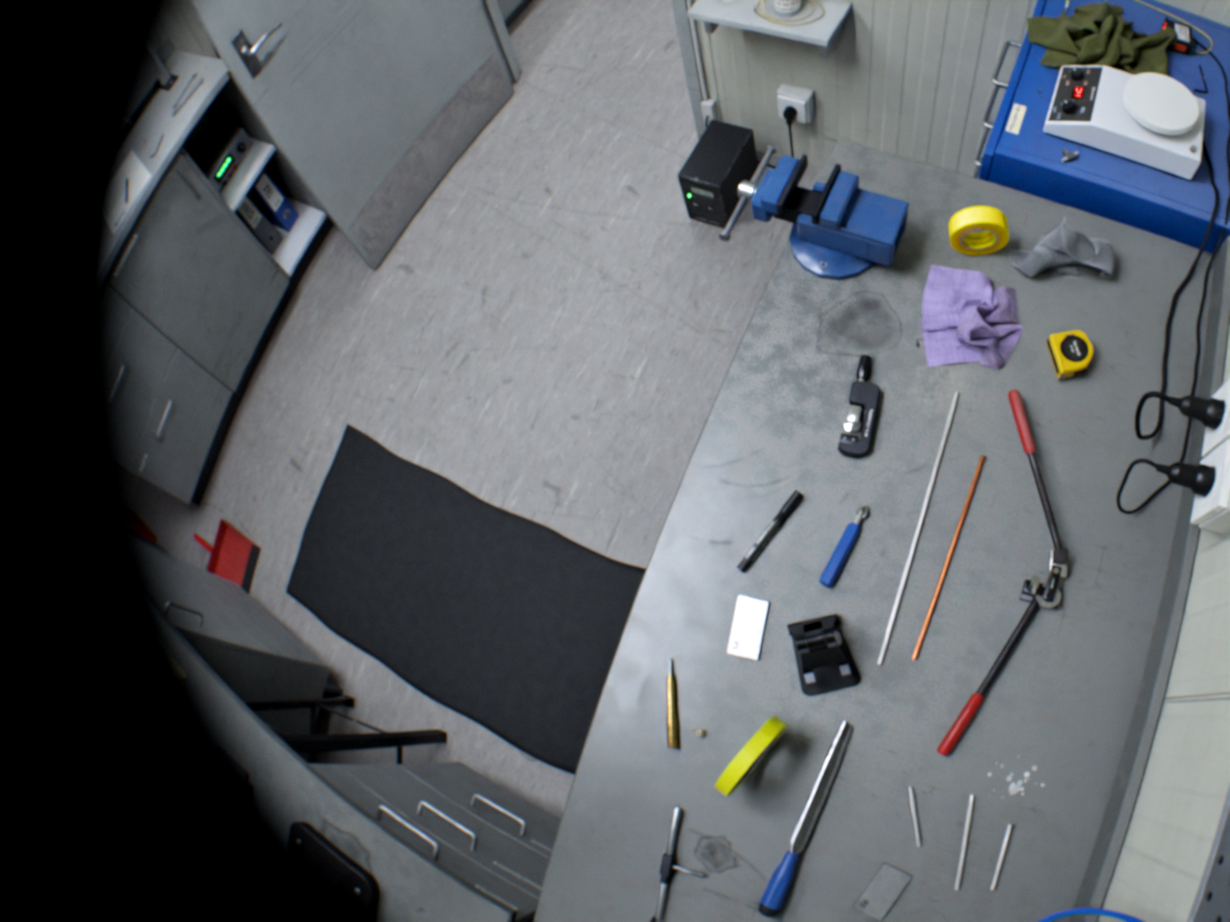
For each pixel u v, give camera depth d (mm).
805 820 802
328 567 1588
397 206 2057
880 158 1302
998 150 1272
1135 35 1430
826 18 1748
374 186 1914
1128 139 1246
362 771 915
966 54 1841
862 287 1180
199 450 1502
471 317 2029
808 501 1017
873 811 827
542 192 2262
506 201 2232
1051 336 1142
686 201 2176
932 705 904
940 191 1281
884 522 1015
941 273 1205
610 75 2525
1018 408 1078
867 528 1009
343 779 822
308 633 1482
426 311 2017
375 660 1505
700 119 2323
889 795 840
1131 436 1110
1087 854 816
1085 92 1290
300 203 2010
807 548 987
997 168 1303
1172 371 1168
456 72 2092
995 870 796
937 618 961
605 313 2089
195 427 1478
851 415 1067
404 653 1529
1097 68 1318
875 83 2016
